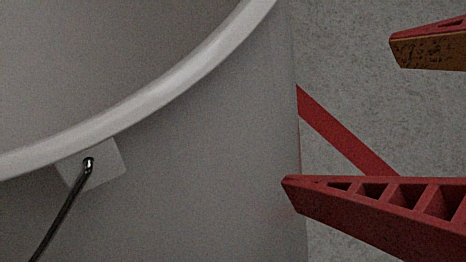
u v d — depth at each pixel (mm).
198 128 319
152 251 350
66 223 314
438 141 812
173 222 345
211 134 328
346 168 791
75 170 276
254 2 298
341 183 258
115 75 577
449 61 310
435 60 313
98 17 544
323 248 751
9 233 311
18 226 309
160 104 277
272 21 341
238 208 375
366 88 835
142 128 297
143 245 344
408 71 848
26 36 539
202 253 373
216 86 315
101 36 554
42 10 533
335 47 855
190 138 319
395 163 797
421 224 225
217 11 508
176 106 302
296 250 473
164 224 342
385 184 247
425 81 844
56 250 326
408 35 314
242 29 292
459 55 305
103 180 284
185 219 349
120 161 282
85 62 566
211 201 354
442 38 304
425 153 805
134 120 274
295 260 476
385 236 246
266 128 368
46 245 287
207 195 349
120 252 341
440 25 308
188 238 359
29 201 299
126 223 329
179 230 351
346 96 829
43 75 561
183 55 555
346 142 804
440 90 840
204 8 514
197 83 304
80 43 556
